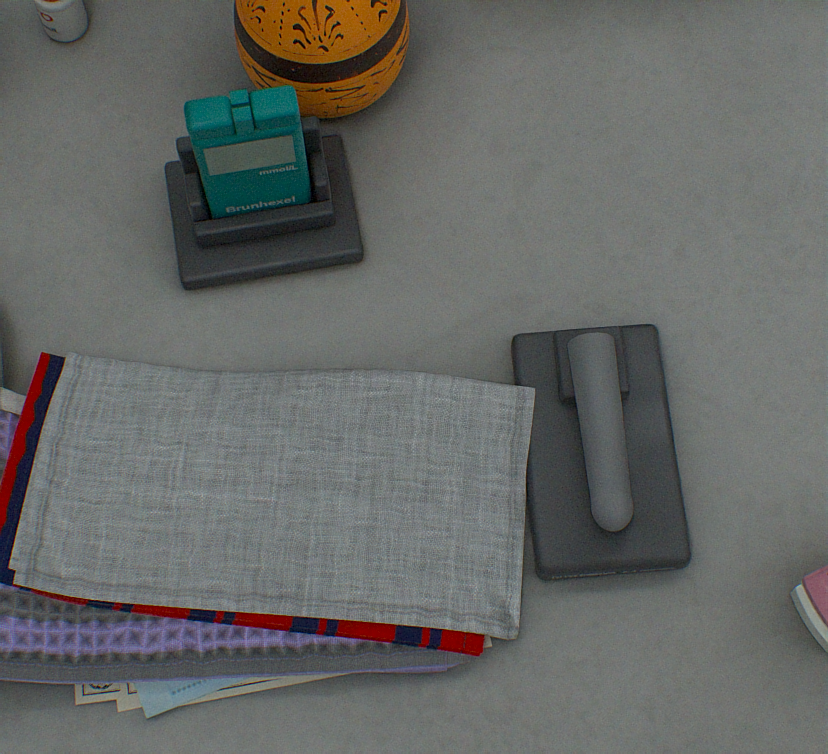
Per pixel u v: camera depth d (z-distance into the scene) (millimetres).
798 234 802
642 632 725
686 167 818
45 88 838
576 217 807
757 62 841
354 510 725
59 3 818
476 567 720
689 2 856
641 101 833
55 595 711
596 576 735
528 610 730
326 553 717
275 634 711
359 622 708
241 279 789
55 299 791
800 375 773
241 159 736
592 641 724
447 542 721
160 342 782
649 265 796
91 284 794
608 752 705
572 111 831
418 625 707
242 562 716
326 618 707
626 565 723
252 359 778
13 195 813
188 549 719
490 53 845
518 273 795
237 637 711
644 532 727
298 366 776
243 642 710
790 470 755
